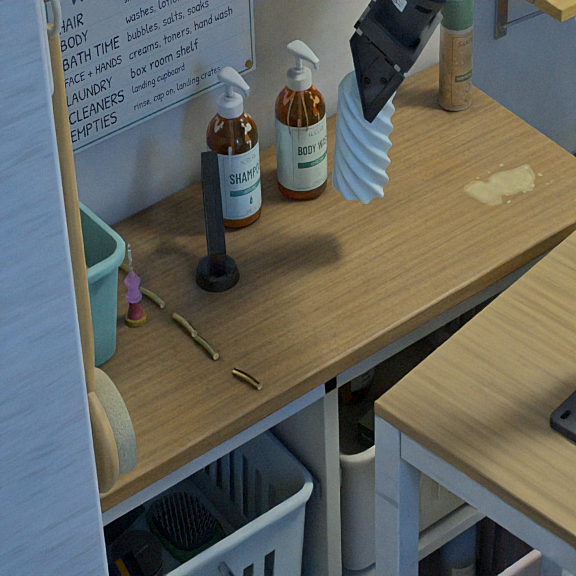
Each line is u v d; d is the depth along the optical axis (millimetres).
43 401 1143
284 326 2040
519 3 2518
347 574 2272
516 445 1853
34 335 1114
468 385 1926
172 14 2121
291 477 2144
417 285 2087
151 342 2028
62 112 1158
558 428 1864
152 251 2157
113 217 2203
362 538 2227
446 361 1957
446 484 1880
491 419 1884
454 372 1943
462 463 1841
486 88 2552
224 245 2007
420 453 1892
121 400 1288
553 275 2064
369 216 2193
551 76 2635
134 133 2166
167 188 2240
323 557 2190
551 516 1775
